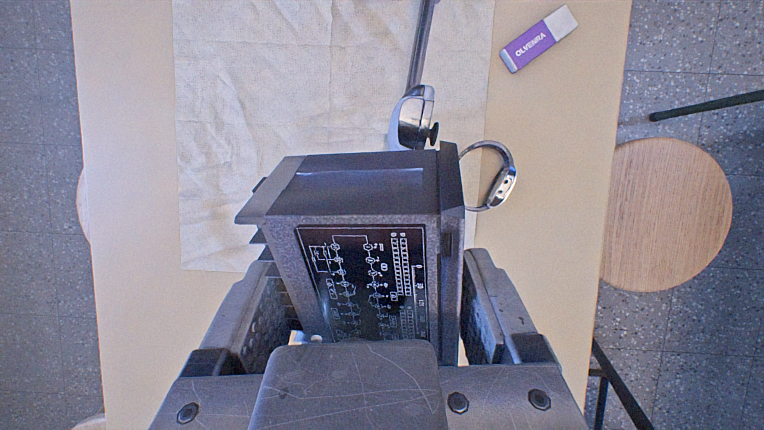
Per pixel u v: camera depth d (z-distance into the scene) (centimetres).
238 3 28.6
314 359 5.9
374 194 10.4
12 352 116.6
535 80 28.7
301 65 29.0
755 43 96.4
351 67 28.9
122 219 31.5
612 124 29.0
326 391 5.3
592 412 112.6
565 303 31.1
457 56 28.5
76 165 107.4
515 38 28.3
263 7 28.6
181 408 7.4
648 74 98.4
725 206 58.8
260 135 29.8
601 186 29.7
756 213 102.6
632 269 60.9
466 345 12.4
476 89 28.9
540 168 29.6
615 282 61.2
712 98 98.7
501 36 28.3
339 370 5.6
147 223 31.4
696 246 60.0
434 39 28.4
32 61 103.6
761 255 104.1
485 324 10.0
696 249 60.1
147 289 32.3
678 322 107.7
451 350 12.7
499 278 11.1
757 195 101.9
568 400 7.0
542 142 29.3
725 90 98.3
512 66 27.7
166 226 31.4
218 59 29.2
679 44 97.1
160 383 33.5
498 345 9.2
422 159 12.0
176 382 8.0
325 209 10.0
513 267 30.9
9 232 111.0
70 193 108.6
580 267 30.7
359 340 6.5
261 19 28.7
